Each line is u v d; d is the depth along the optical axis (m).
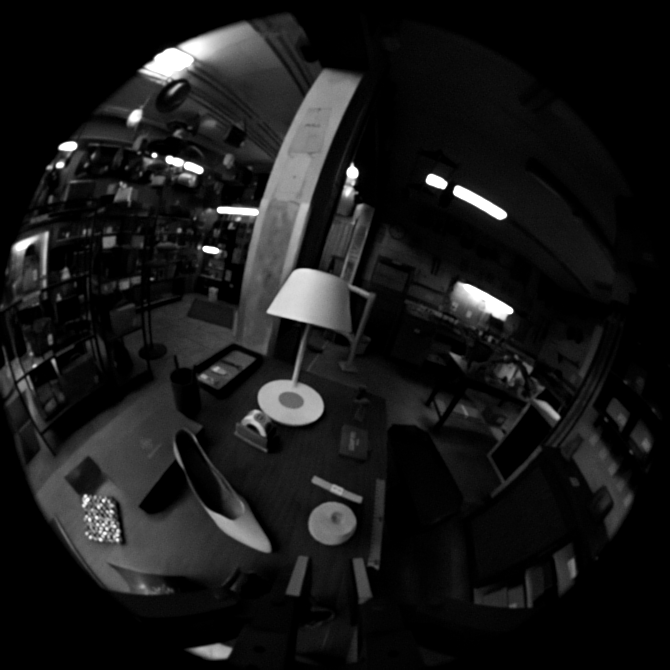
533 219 1.455
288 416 0.503
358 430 0.528
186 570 0.117
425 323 3.148
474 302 3.333
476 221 2.611
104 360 1.132
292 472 0.377
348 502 0.342
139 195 1.560
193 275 3.693
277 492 0.324
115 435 0.246
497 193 1.492
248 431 0.394
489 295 3.071
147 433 0.270
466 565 0.638
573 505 0.254
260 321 0.819
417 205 2.966
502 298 3.179
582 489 0.301
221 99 0.751
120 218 1.454
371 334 3.947
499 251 2.881
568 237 1.146
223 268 3.912
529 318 2.973
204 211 3.064
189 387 0.380
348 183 3.040
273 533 0.245
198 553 0.156
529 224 1.626
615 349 0.403
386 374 2.996
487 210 2.039
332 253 3.587
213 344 2.350
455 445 1.868
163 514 0.184
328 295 0.391
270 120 1.311
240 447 0.389
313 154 0.542
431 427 2.088
